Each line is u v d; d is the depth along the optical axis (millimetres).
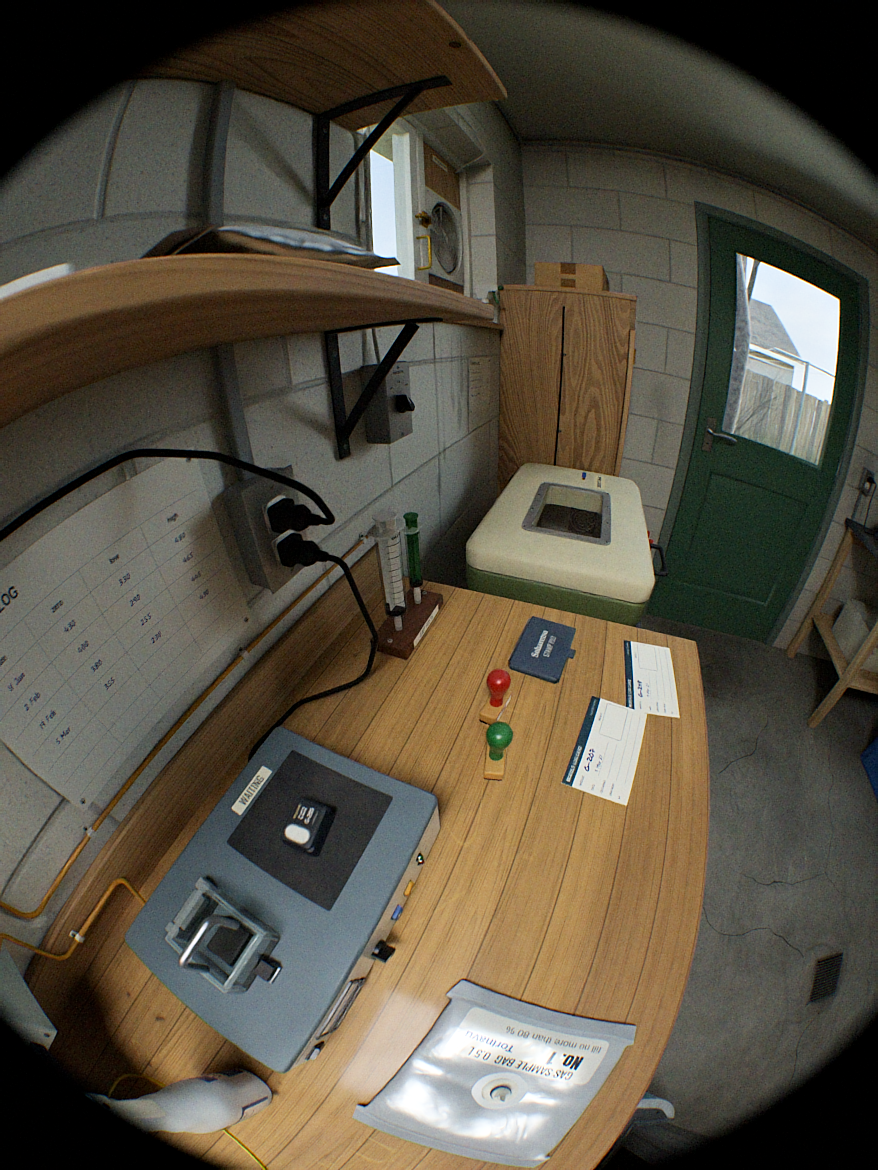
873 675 920
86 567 196
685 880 239
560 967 199
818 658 1450
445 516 892
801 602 1373
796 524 1218
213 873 205
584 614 663
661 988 158
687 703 408
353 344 425
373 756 384
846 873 533
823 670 1374
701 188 564
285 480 262
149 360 180
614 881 257
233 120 98
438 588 623
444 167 554
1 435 103
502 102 438
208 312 108
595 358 917
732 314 882
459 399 811
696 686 427
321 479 450
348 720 422
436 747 392
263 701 406
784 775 1000
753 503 1287
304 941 175
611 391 957
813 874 621
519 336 964
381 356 491
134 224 113
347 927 187
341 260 154
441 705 438
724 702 1356
